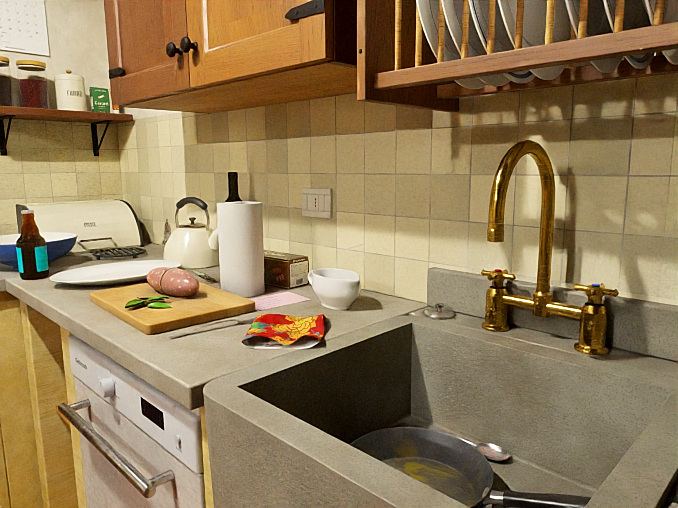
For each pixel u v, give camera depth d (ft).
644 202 2.788
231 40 3.502
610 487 1.672
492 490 2.454
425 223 3.829
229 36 3.504
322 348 2.966
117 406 3.402
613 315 2.901
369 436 2.958
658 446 1.912
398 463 2.922
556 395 2.791
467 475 2.773
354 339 3.116
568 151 3.036
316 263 4.753
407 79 2.693
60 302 4.026
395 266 4.086
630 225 2.850
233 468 2.289
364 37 2.772
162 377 2.661
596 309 2.815
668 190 2.703
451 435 2.937
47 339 5.035
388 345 3.290
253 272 4.117
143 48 4.363
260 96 4.340
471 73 2.431
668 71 2.397
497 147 3.350
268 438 2.048
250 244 4.068
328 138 4.440
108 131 7.418
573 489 2.702
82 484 4.267
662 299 2.784
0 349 5.057
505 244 3.394
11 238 5.720
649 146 2.738
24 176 6.725
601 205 2.944
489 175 3.414
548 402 2.827
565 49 2.119
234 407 2.248
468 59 2.433
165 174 6.620
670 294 2.751
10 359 5.130
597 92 2.886
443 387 3.317
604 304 2.928
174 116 6.272
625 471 1.758
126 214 6.776
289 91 4.063
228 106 5.043
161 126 6.537
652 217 2.769
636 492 1.646
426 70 2.604
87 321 3.523
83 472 4.182
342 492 1.766
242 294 4.104
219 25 3.542
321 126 4.483
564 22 2.771
